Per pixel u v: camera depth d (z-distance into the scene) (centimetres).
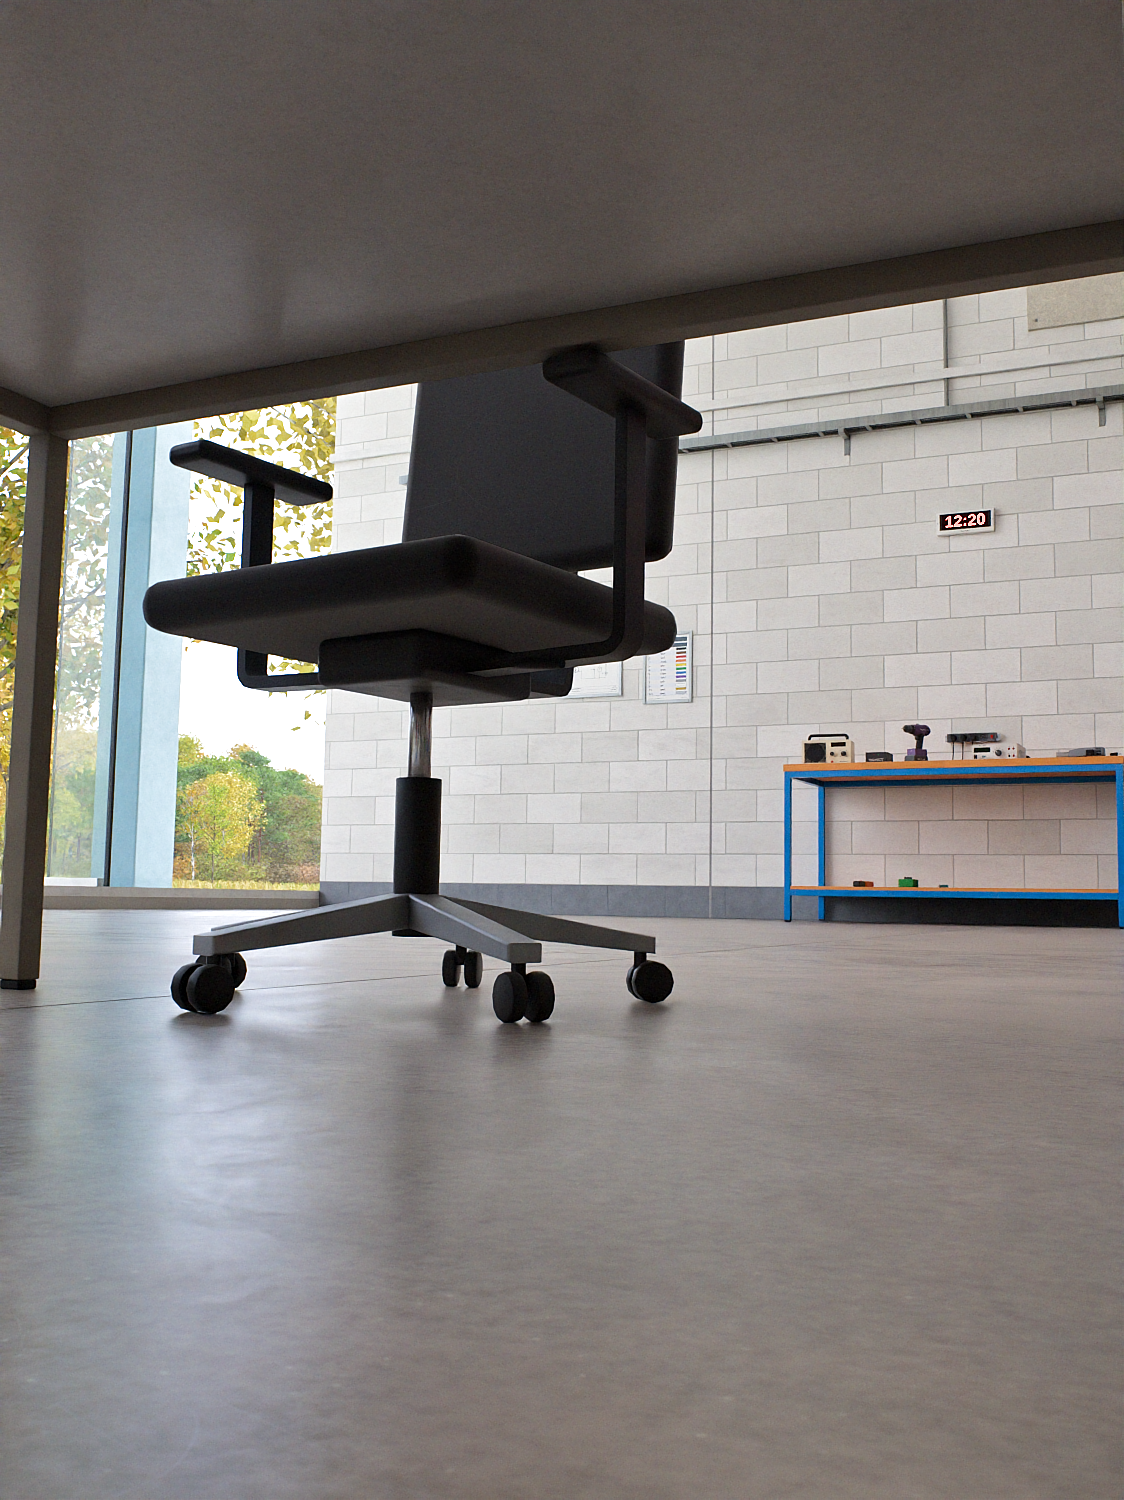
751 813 883.6
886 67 102.1
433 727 988.4
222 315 148.8
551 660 154.8
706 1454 31.7
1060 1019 152.8
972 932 586.8
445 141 113.5
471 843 966.2
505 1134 74.3
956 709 836.2
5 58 102.4
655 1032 131.9
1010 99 105.8
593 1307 43.1
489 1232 52.6
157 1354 37.9
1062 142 111.7
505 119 110.1
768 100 106.8
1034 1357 38.8
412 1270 47.0
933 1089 94.5
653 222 126.7
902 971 253.1
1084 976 243.8
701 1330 41.0
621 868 917.3
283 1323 40.9
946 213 123.9
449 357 152.7
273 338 154.9
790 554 889.9
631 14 96.5
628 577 152.5
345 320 149.7
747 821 884.2
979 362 851.0
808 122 109.7
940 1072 104.0
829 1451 32.0
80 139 113.7
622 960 280.5
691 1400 35.2
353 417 1044.9
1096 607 808.1
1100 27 96.7
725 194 121.4
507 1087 92.5
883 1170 65.8
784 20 96.8
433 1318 41.7
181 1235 51.1
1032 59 100.6
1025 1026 143.6
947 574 846.5
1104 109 106.8
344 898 1005.5
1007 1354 39.0
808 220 125.8
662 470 177.3
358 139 113.3
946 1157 69.4
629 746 923.6
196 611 157.6
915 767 767.4
